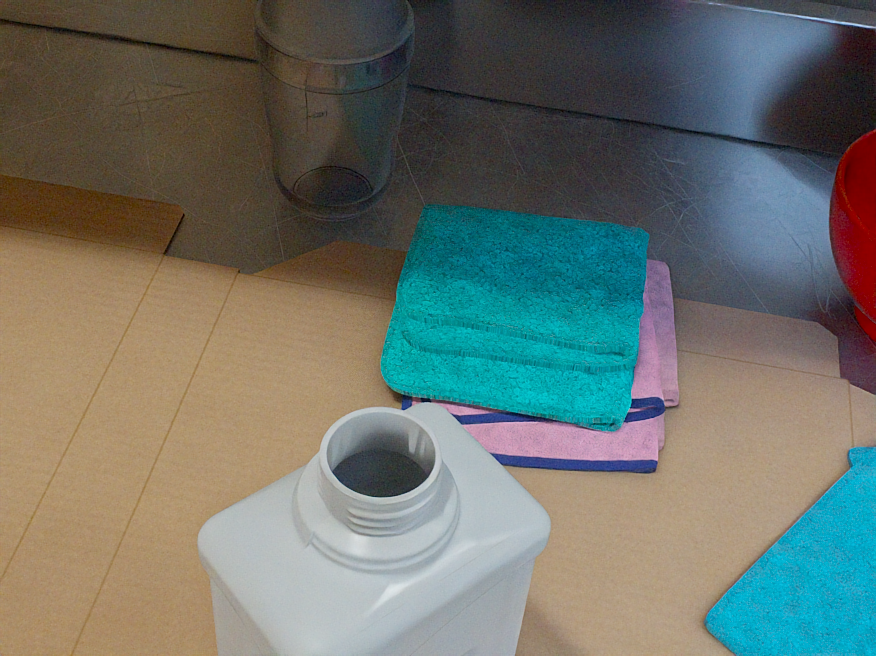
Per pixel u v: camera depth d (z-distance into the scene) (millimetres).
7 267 717
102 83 852
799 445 662
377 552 371
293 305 710
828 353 711
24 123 816
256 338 691
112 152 801
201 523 603
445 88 867
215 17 861
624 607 585
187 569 585
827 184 825
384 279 730
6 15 891
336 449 386
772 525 624
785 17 784
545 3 808
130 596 573
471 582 388
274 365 678
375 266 738
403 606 375
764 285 752
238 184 786
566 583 593
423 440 385
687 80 828
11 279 710
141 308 701
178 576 582
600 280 691
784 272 762
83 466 622
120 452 630
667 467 646
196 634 561
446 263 694
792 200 811
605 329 662
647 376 662
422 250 704
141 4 864
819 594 592
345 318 706
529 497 407
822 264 769
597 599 588
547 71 843
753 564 607
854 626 579
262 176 794
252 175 794
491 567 392
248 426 647
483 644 432
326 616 368
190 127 824
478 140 834
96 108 832
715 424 668
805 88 816
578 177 814
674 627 580
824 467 653
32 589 572
